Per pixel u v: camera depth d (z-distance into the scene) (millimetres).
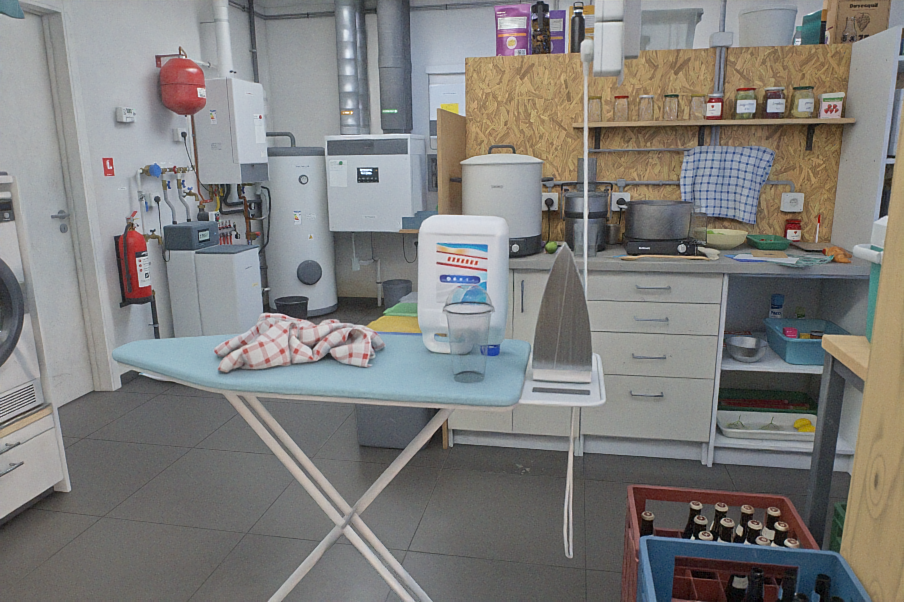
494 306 1318
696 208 2762
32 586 2013
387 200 5040
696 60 2916
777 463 2719
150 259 4061
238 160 4455
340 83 4978
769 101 2783
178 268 4103
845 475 2641
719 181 2949
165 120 4164
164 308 4217
